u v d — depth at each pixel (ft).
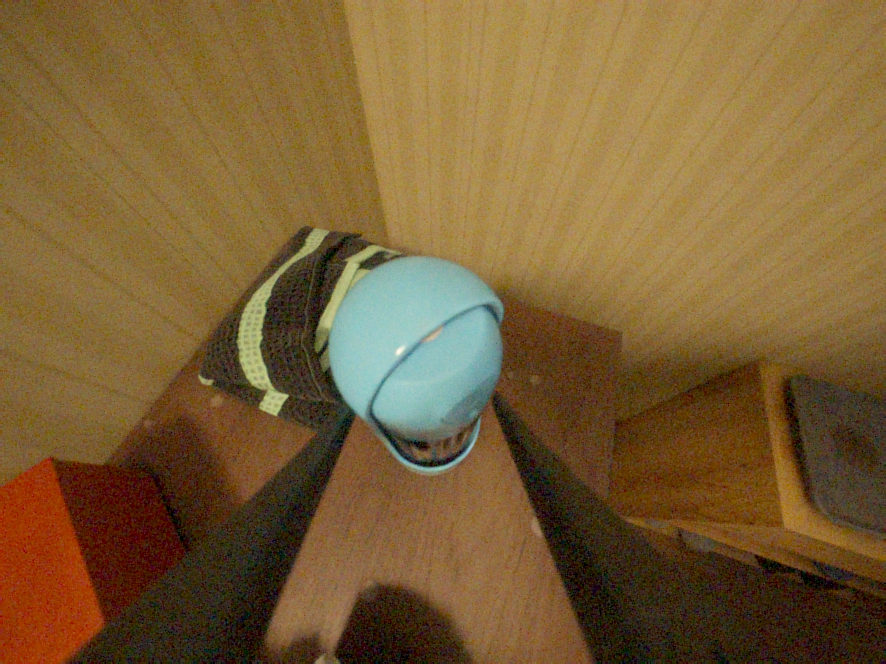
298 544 0.222
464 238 1.894
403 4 1.062
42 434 0.666
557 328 1.049
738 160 1.126
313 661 0.634
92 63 0.571
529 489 0.277
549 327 1.050
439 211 1.781
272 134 0.996
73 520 0.527
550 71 1.088
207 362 0.808
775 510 1.550
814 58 0.865
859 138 0.970
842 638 2.697
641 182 1.299
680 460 2.325
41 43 0.507
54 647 0.448
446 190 1.646
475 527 0.762
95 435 0.767
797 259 1.351
